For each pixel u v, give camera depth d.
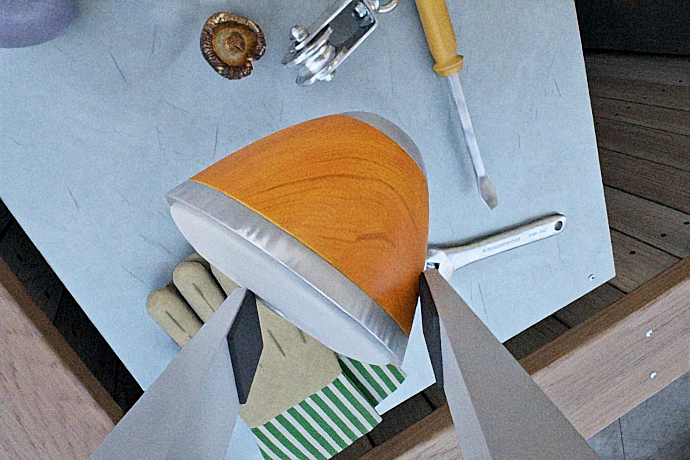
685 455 2.747
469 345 0.124
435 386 0.661
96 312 0.421
